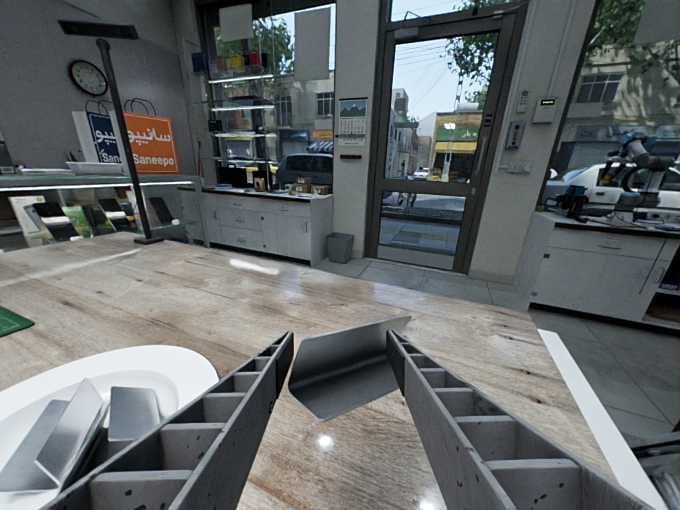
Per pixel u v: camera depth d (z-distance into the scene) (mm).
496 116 2170
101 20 2409
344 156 2685
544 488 54
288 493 210
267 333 407
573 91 1948
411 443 252
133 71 2699
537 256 1964
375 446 248
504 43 2017
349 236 2890
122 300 485
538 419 283
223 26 2862
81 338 379
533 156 2103
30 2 2012
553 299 1908
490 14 1992
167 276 593
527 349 396
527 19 1874
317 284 584
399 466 232
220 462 61
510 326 454
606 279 1750
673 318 1746
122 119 711
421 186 2572
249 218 2781
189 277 592
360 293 551
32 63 2070
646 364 1474
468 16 2044
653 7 1701
